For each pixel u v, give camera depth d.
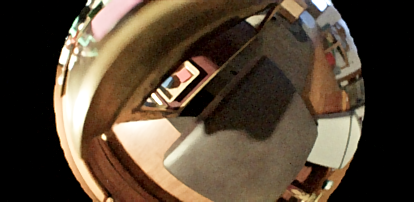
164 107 0.352
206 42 0.192
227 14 0.132
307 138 0.218
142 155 0.548
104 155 0.366
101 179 0.170
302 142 0.215
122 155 0.523
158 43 0.089
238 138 0.207
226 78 0.673
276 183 0.188
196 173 0.188
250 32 0.639
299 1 0.566
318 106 0.728
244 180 0.189
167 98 0.476
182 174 0.187
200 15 0.098
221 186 0.184
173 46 0.111
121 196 0.209
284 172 0.196
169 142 0.585
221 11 0.117
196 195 0.522
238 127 0.211
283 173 0.195
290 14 0.788
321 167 0.301
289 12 0.776
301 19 1.106
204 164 0.193
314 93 0.748
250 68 0.255
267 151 0.205
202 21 0.111
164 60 0.113
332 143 0.214
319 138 0.360
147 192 0.434
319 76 0.815
